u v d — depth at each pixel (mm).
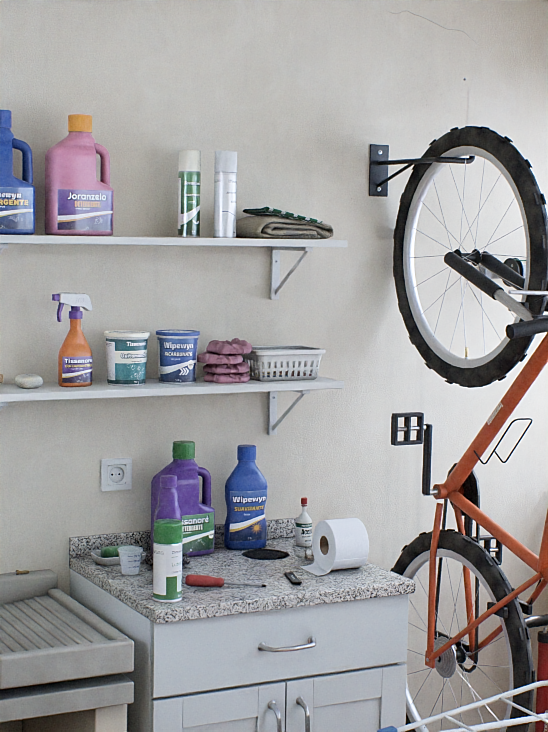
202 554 3633
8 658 2962
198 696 3195
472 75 4032
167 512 3302
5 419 3495
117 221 3583
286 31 3752
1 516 3512
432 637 3726
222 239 3487
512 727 3501
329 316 3888
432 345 3801
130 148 3582
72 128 3391
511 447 4210
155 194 3624
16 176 3454
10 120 3308
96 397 3373
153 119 3603
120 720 3135
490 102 4068
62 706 3030
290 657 3296
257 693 3264
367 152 3897
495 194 4104
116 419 3629
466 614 4188
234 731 3254
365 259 3924
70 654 3024
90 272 3562
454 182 4036
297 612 3294
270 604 3236
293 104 3781
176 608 3131
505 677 4275
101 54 3525
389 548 4044
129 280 3612
